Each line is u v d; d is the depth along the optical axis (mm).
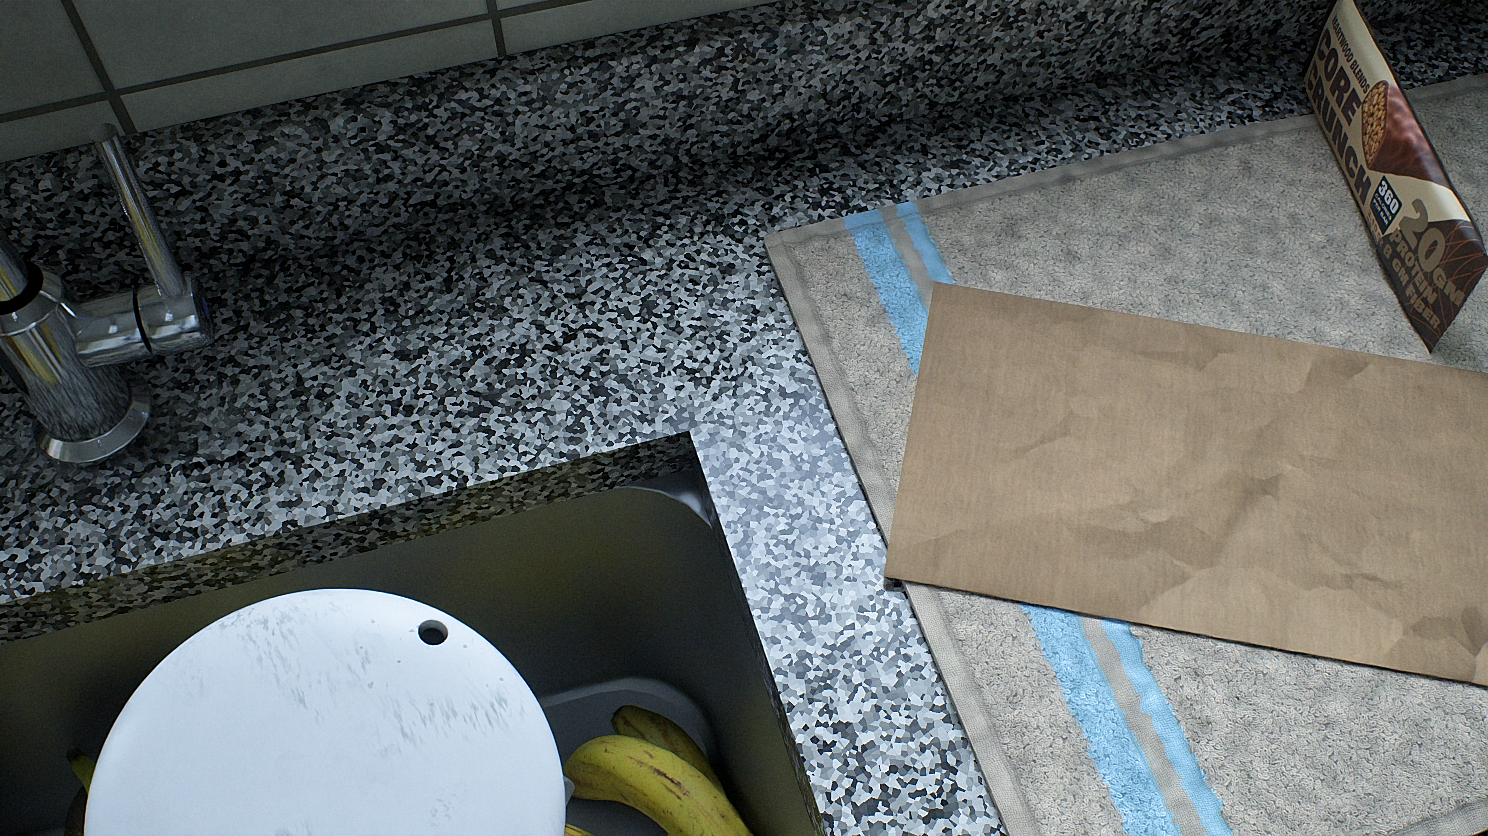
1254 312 603
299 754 272
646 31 603
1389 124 600
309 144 578
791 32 608
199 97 564
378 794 273
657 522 608
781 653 513
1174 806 474
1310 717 493
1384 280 614
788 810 553
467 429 571
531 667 688
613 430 571
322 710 278
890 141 670
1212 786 478
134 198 482
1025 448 560
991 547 533
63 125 554
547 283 617
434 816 274
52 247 579
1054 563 528
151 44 537
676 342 598
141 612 561
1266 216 636
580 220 639
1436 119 675
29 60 525
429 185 617
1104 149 667
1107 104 685
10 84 531
